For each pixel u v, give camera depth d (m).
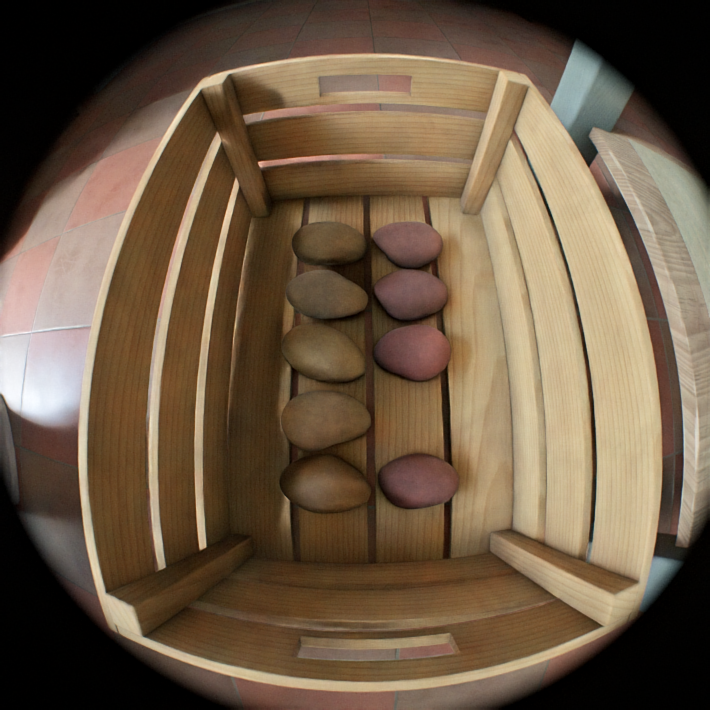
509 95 0.234
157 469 0.208
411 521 0.333
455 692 0.264
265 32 0.701
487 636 0.139
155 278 0.214
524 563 0.231
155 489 0.203
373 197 0.442
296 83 0.252
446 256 0.415
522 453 0.320
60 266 0.448
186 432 0.260
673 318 0.205
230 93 0.239
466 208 0.421
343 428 0.325
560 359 0.252
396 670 0.114
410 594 0.225
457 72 0.235
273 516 0.335
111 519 0.142
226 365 0.360
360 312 0.396
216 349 0.333
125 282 0.177
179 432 0.248
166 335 0.235
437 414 0.364
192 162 0.244
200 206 0.275
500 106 0.250
